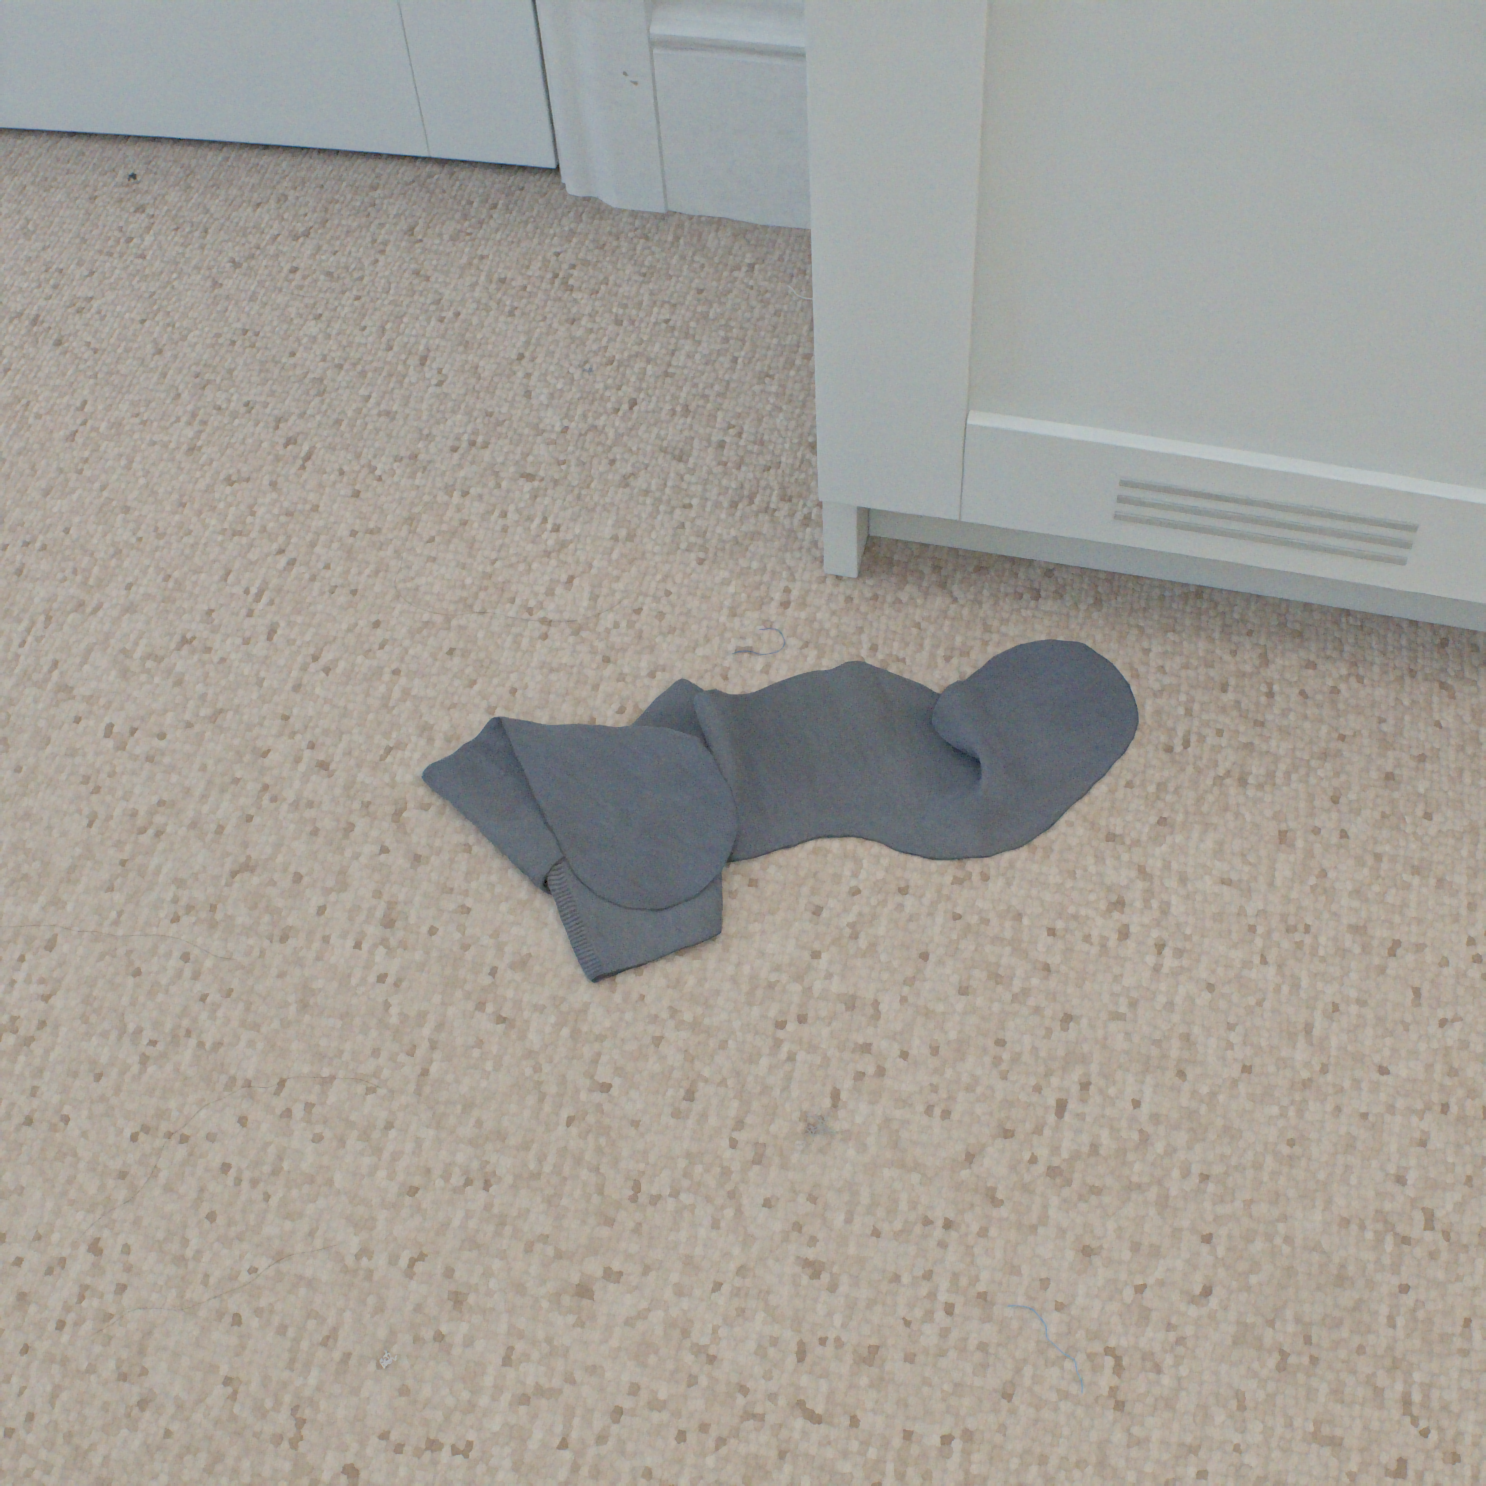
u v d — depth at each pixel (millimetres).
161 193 1242
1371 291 788
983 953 915
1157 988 901
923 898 933
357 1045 902
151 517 1085
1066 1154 859
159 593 1055
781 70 1091
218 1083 893
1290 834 943
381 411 1121
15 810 981
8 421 1134
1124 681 994
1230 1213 840
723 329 1145
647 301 1161
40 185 1256
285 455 1106
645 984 914
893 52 735
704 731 955
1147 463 893
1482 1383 791
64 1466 795
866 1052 890
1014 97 750
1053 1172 855
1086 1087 876
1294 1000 894
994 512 945
